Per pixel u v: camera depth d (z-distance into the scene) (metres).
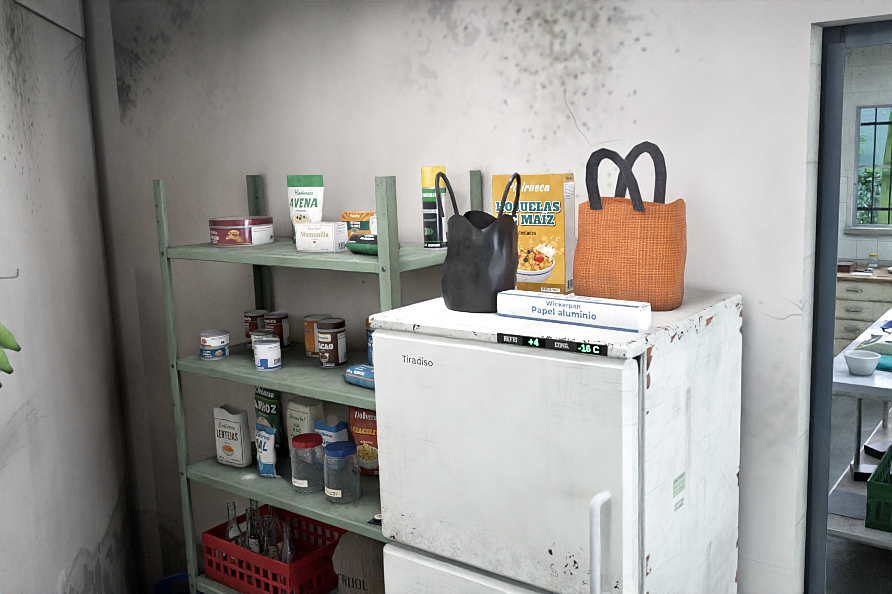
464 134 2.255
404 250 2.209
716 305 1.708
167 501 3.385
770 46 1.758
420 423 1.680
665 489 1.543
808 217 1.792
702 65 1.849
